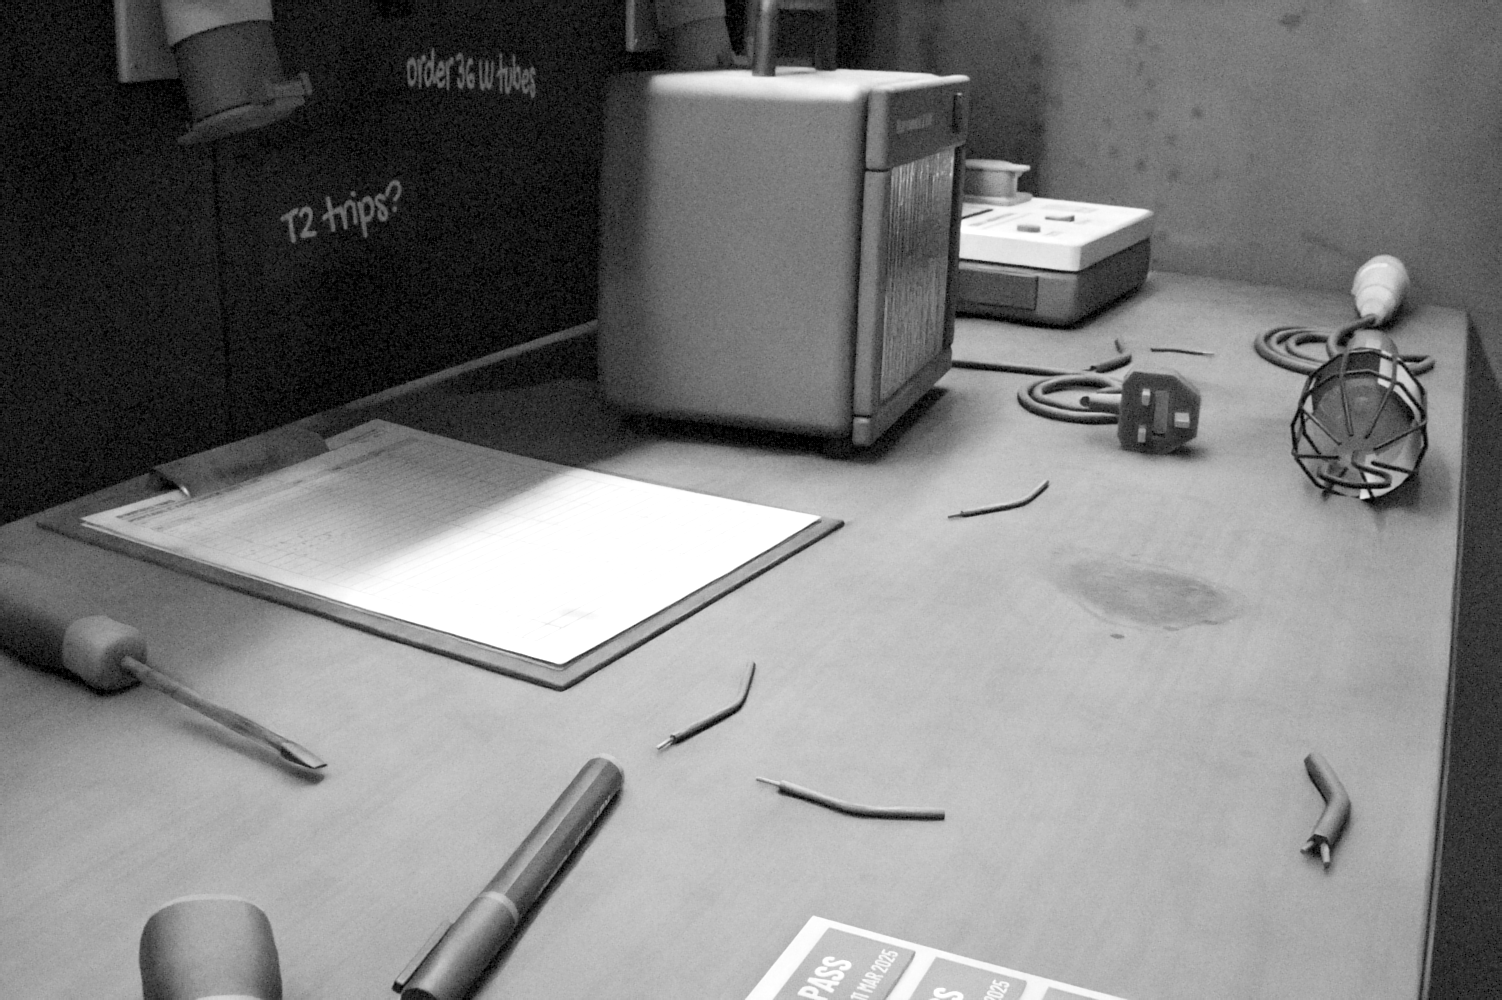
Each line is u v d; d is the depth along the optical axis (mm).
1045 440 916
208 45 717
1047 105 1549
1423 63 1383
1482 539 1493
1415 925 432
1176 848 473
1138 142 1522
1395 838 480
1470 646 1530
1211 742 543
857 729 546
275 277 873
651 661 595
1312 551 743
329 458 818
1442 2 1359
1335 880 456
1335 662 614
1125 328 1252
